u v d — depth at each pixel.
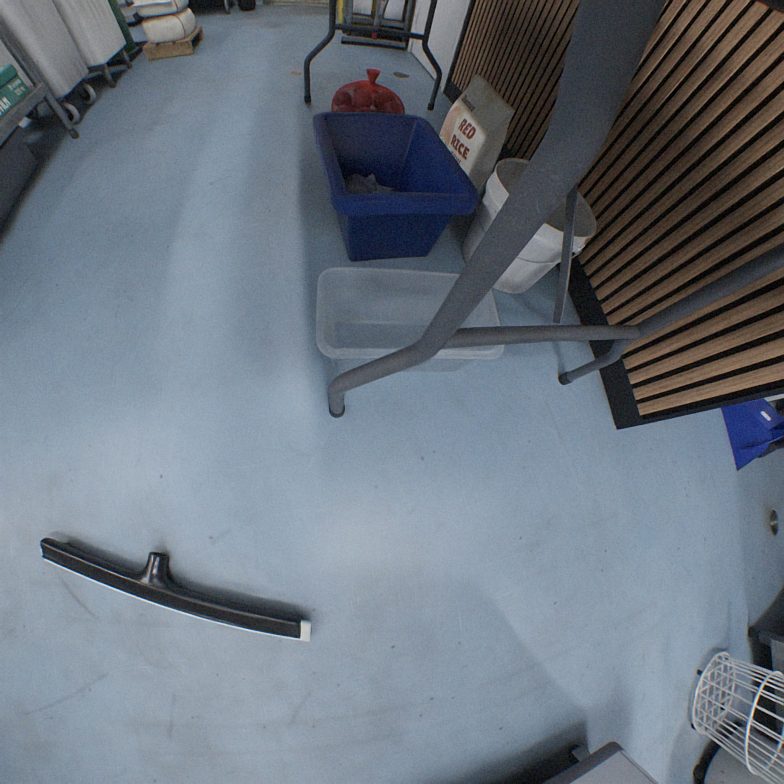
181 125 0.758
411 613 0.467
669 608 0.524
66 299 0.522
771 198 0.229
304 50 1.091
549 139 0.085
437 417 0.577
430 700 0.415
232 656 0.395
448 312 0.222
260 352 0.562
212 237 0.623
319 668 0.413
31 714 0.268
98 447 0.456
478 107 0.566
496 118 0.543
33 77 0.454
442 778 0.359
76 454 0.443
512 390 0.620
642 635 0.495
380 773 0.353
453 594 0.486
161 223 0.618
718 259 0.333
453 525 0.524
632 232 0.493
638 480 0.612
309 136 0.793
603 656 0.472
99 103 0.777
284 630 0.395
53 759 0.249
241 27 1.191
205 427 0.507
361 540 0.495
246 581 0.443
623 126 0.417
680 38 0.249
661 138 0.355
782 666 0.407
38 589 0.350
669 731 0.416
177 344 0.540
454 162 0.507
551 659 0.462
